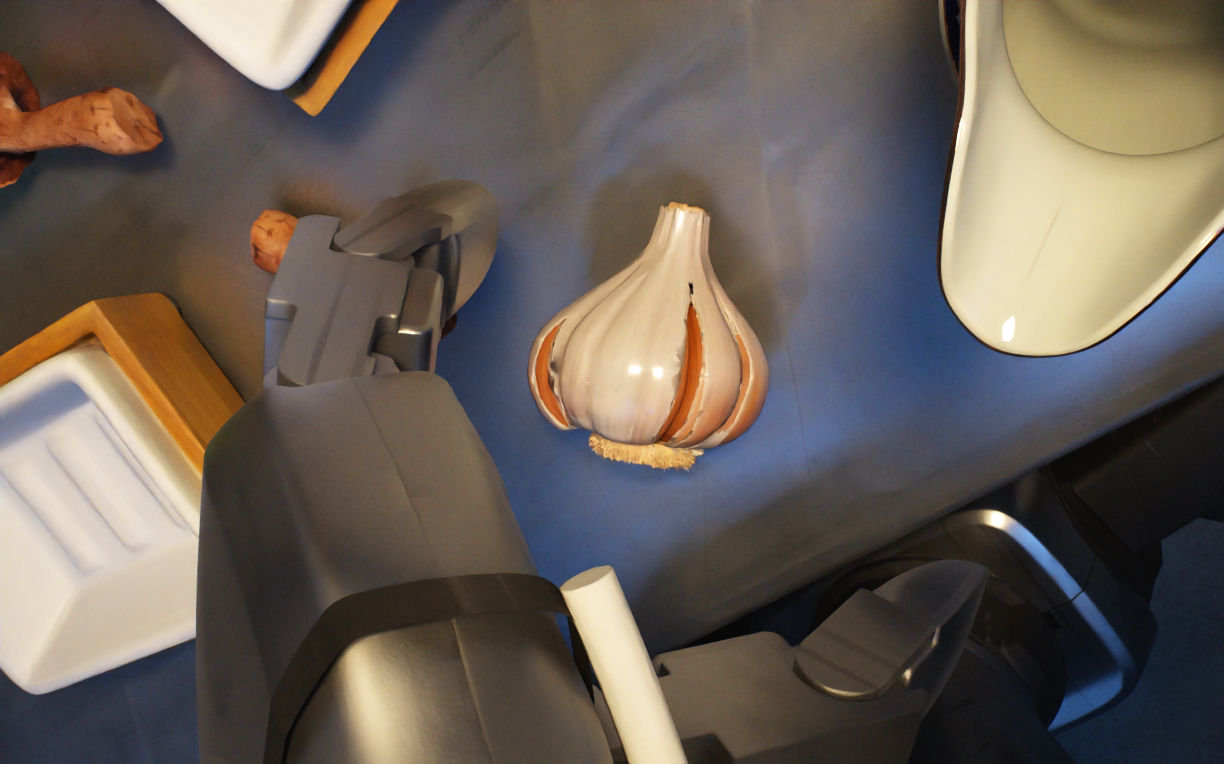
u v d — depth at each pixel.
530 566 0.202
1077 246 0.214
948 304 0.213
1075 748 1.545
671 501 0.402
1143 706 1.489
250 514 0.204
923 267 0.342
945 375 0.354
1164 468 0.547
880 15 0.316
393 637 0.186
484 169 0.369
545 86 0.352
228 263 0.413
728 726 0.213
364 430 0.210
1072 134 0.255
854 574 0.558
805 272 0.353
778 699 0.220
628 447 0.343
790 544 0.395
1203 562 1.385
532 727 0.185
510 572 0.198
